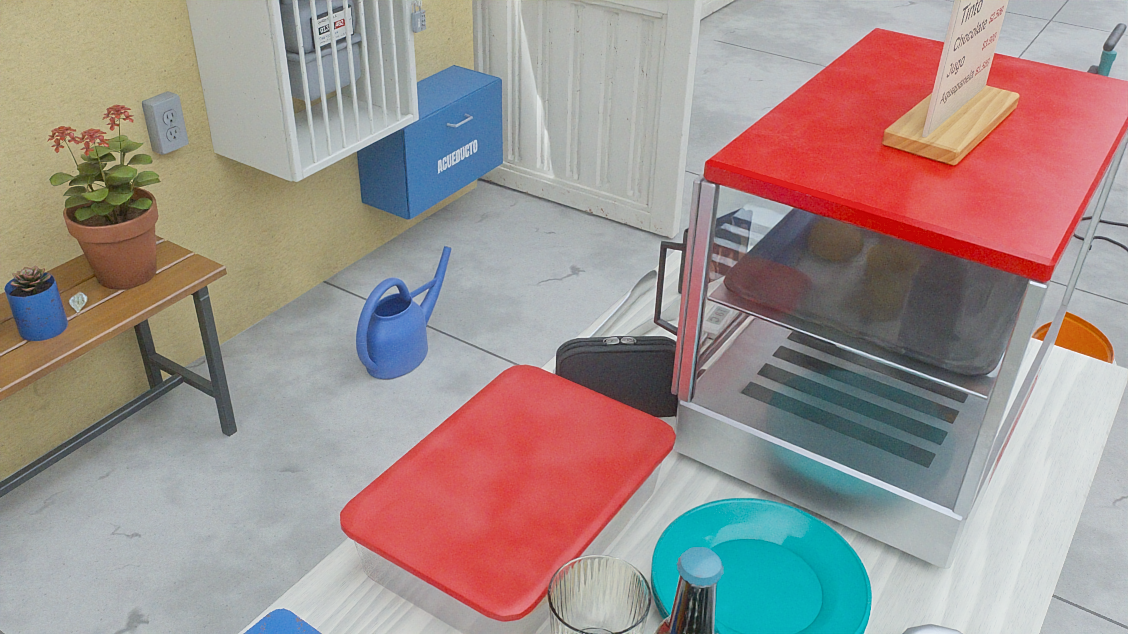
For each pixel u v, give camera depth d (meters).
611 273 2.937
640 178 3.072
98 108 2.105
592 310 2.782
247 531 2.102
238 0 2.097
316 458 2.283
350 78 2.321
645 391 1.158
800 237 1.098
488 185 3.362
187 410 2.408
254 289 2.656
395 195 2.801
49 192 2.076
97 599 1.952
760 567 0.977
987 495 1.092
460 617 0.947
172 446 2.305
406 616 0.946
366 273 2.910
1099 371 1.275
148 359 2.380
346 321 2.716
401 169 2.739
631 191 3.110
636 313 1.357
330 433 2.352
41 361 1.864
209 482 2.215
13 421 2.184
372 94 2.607
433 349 2.623
